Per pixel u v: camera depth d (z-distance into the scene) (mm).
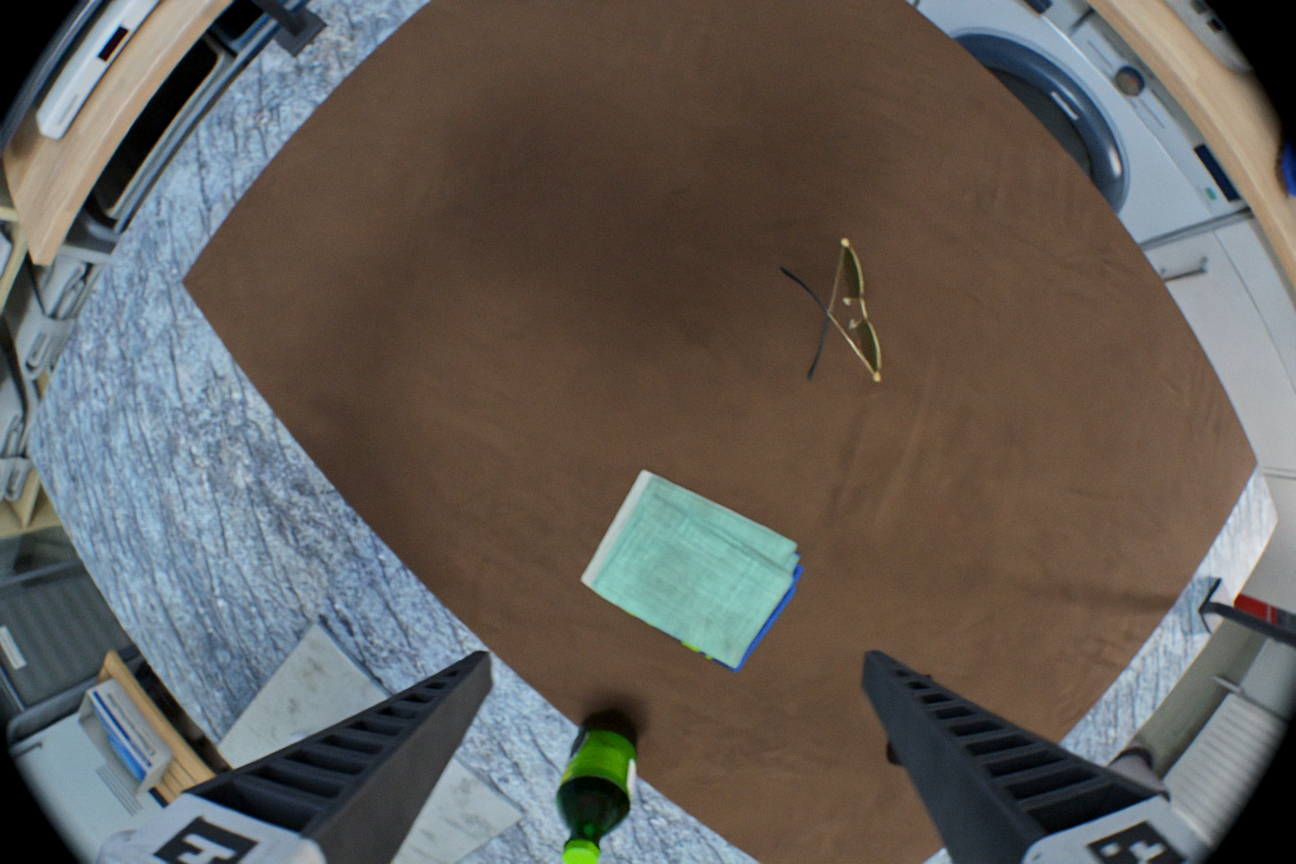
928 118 575
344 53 606
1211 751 1144
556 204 601
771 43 580
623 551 596
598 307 603
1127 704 589
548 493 614
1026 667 595
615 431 608
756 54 582
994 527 591
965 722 102
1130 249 565
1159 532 578
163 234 630
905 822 611
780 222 590
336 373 621
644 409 605
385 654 634
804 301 593
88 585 1403
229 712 654
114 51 525
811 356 595
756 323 596
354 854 73
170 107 1020
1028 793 76
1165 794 1029
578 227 601
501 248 606
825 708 609
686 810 623
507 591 621
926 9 864
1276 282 569
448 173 605
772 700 612
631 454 608
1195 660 1377
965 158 575
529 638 622
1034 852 57
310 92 611
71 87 499
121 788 1032
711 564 596
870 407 594
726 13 581
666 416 605
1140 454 576
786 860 620
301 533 633
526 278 606
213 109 619
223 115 618
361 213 612
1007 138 570
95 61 506
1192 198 671
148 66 544
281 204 617
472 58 598
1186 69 470
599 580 599
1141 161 726
